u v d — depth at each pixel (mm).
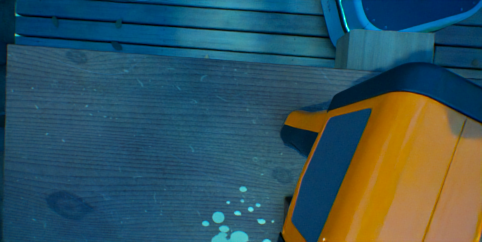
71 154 194
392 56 215
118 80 190
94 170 194
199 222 194
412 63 57
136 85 189
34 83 192
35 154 195
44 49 190
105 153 193
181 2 946
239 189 191
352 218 51
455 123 52
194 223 194
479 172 51
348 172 59
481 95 53
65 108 192
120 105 191
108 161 193
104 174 194
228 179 191
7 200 198
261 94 187
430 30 718
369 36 215
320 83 185
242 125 188
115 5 956
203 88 188
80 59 190
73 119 192
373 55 216
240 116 188
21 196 197
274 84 186
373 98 64
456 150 51
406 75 56
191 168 192
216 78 187
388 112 56
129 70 189
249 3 939
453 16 668
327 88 185
